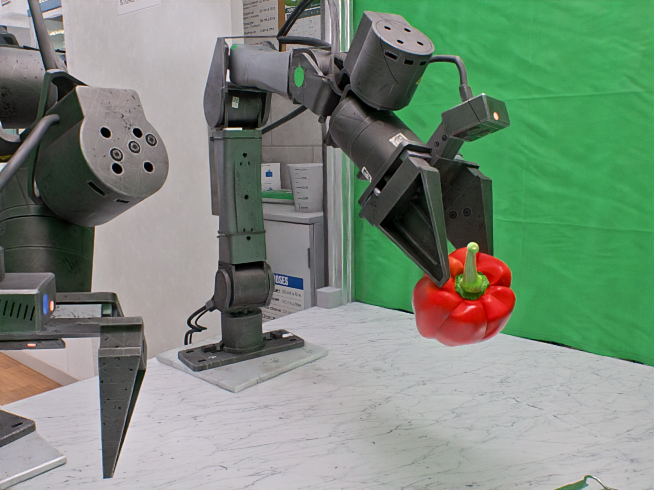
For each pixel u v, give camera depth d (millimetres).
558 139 921
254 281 865
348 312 1160
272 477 594
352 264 1218
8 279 312
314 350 925
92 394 798
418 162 483
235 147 825
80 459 634
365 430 688
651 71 819
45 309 308
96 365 2253
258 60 705
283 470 607
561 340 966
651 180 841
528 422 701
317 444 657
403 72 513
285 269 1836
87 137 335
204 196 1597
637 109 835
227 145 820
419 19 1055
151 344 1882
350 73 557
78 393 802
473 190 550
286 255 1824
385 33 511
